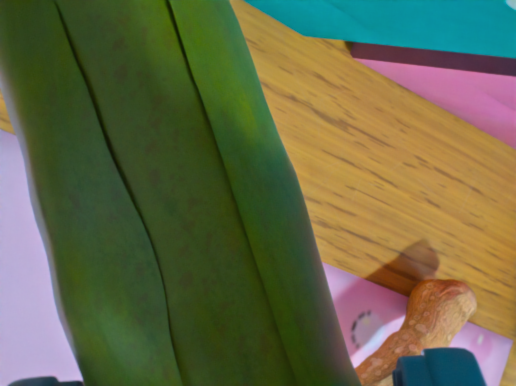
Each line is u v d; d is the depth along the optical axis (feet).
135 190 0.529
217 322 0.525
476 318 1.513
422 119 1.410
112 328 0.534
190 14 0.537
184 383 0.528
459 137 1.450
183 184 0.526
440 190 1.444
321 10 1.157
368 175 1.374
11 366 1.145
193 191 0.526
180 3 0.536
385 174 1.389
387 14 1.094
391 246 1.410
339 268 1.368
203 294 0.525
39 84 0.542
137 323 0.529
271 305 0.528
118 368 0.538
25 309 1.144
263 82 1.269
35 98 0.543
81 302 0.540
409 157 1.407
